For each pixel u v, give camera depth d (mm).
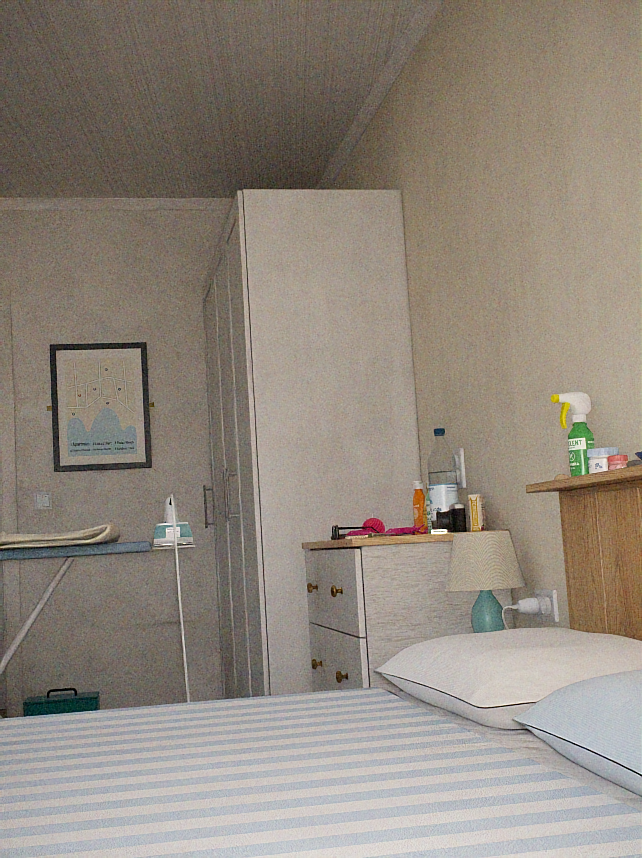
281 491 3855
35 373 5247
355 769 1592
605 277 2474
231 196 5458
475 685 1869
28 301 5279
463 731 1849
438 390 3724
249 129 4603
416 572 3060
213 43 3805
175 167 5001
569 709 1505
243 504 4198
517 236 2977
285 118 4508
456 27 3398
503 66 3028
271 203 3966
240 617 4437
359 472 3915
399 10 3649
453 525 3248
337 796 1428
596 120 2487
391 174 4198
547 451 2834
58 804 1481
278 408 3886
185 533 3262
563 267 2693
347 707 2202
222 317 4647
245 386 3942
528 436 2956
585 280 2575
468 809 1318
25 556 3123
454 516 3234
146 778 1619
